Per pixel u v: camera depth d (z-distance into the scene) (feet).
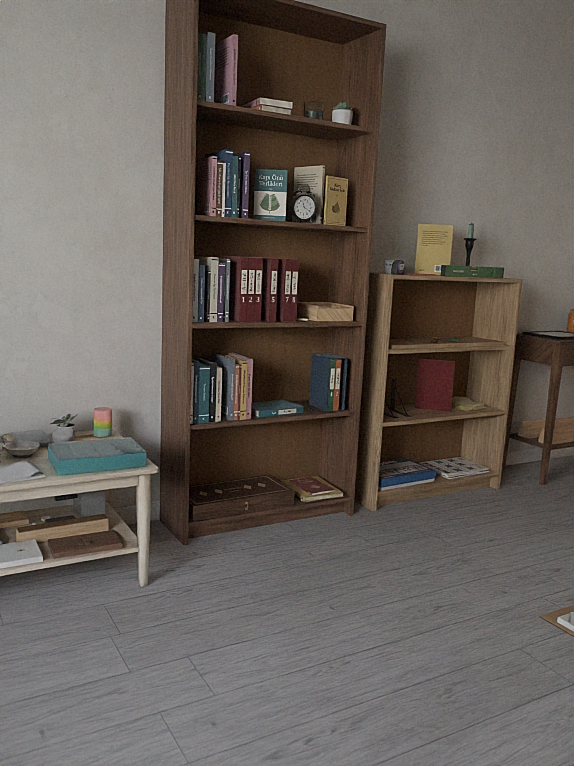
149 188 8.630
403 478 10.457
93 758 5.038
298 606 7.354
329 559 8.529
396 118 10.259
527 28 11.187
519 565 8.615
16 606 7.084
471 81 10.824
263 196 8.766
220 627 6.871
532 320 12.538
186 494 8.612
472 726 5.581
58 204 8.133
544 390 13.063
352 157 9.466
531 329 12.569
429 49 10.320
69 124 8.028
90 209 8.325
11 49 7.589
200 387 8.546
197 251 9.039
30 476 6.817
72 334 8.497
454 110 10.765
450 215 11.122
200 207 8.469
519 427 12.908
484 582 8.111
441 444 11.903
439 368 10.863
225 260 8.457
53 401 8.536
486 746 5.358
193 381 8.500
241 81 8.902
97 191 8.326
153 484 9.416
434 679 6.184
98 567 8.026
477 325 11.660
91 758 5.037
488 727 5.579
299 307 9.626
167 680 5.988
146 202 8.645
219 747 5.210
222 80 8.235
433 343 10.357
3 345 8.124
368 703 5.808
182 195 8.117
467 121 10.934
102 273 8.539
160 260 8.875
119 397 8.946
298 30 8.996
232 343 9.545
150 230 8.737
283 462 10.341
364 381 10.218
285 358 10.016
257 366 9.810
